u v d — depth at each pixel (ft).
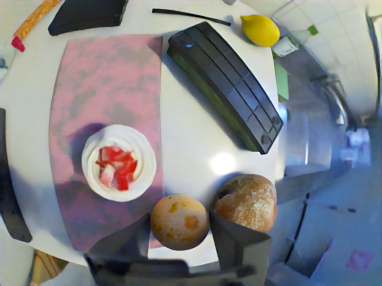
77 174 0.393
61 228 0.342
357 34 0.473
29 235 0.231
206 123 0.592
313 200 5.592
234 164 0.636
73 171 0.387
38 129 0.336
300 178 1.353
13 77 0.242
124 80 0.470
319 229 4.619
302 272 4.201
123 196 0.329
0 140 0.202
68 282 0.769
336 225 3.741
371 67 0.684
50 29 0.274
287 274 3.997
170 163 0.533
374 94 1.104
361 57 0.701
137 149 0.346
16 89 0.263
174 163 0.538
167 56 0.541
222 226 0.313
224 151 0.619
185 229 0.342
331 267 2.700
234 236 0.251
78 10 0.319
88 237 0.379
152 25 0.517
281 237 5.309
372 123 2.356
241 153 0.653
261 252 0.203
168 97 0.539
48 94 0.354
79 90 0.402
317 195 5.434
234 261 0.222
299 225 5.921
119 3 0.394
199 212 0.394
